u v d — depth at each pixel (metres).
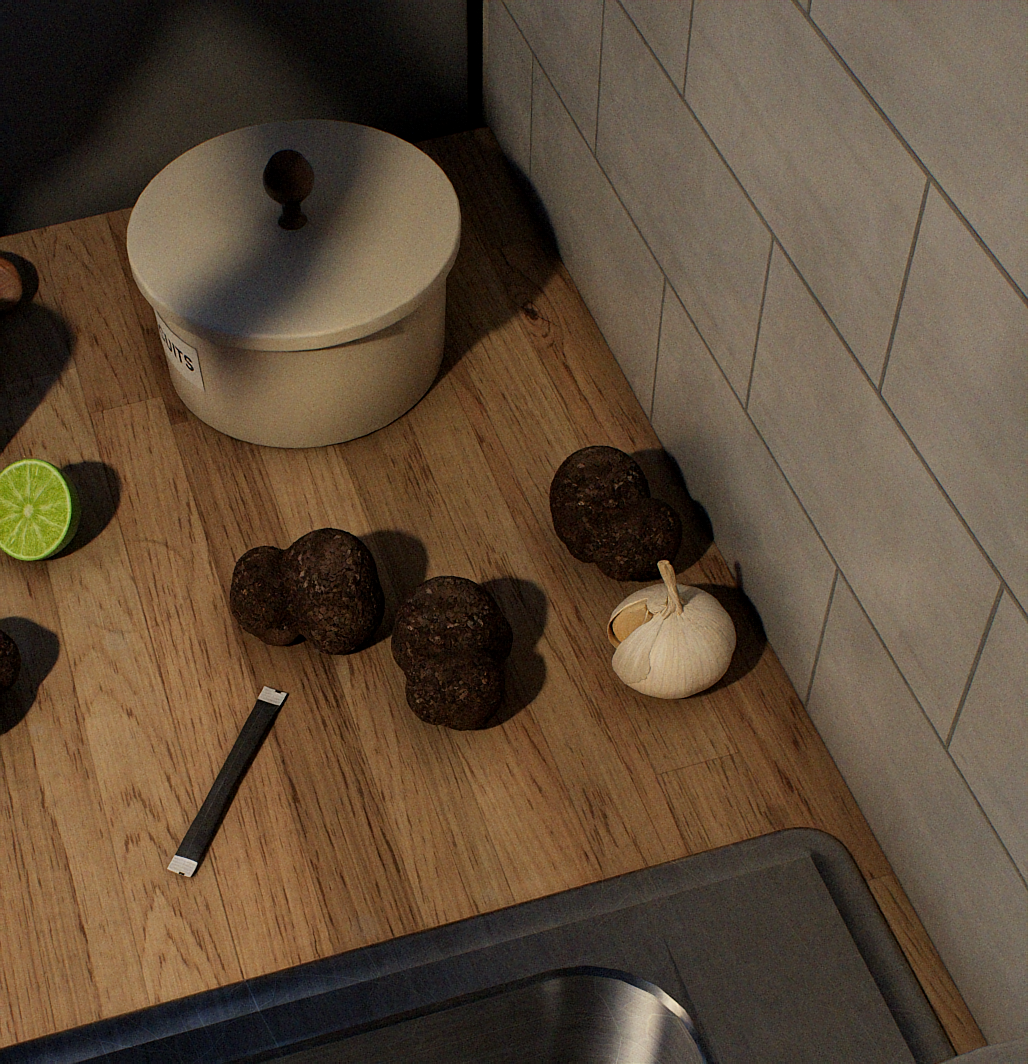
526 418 0.984
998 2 0.550
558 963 0.783
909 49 0.609
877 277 0.673
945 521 0.669
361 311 0.910
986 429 0.622
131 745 0.870
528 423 0.982
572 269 1.042
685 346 0.892
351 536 0.877
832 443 0.750
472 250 1.070
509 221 1.084
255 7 1.056
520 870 0.815
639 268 0.929
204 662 0.897
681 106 0.819
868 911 0.786
